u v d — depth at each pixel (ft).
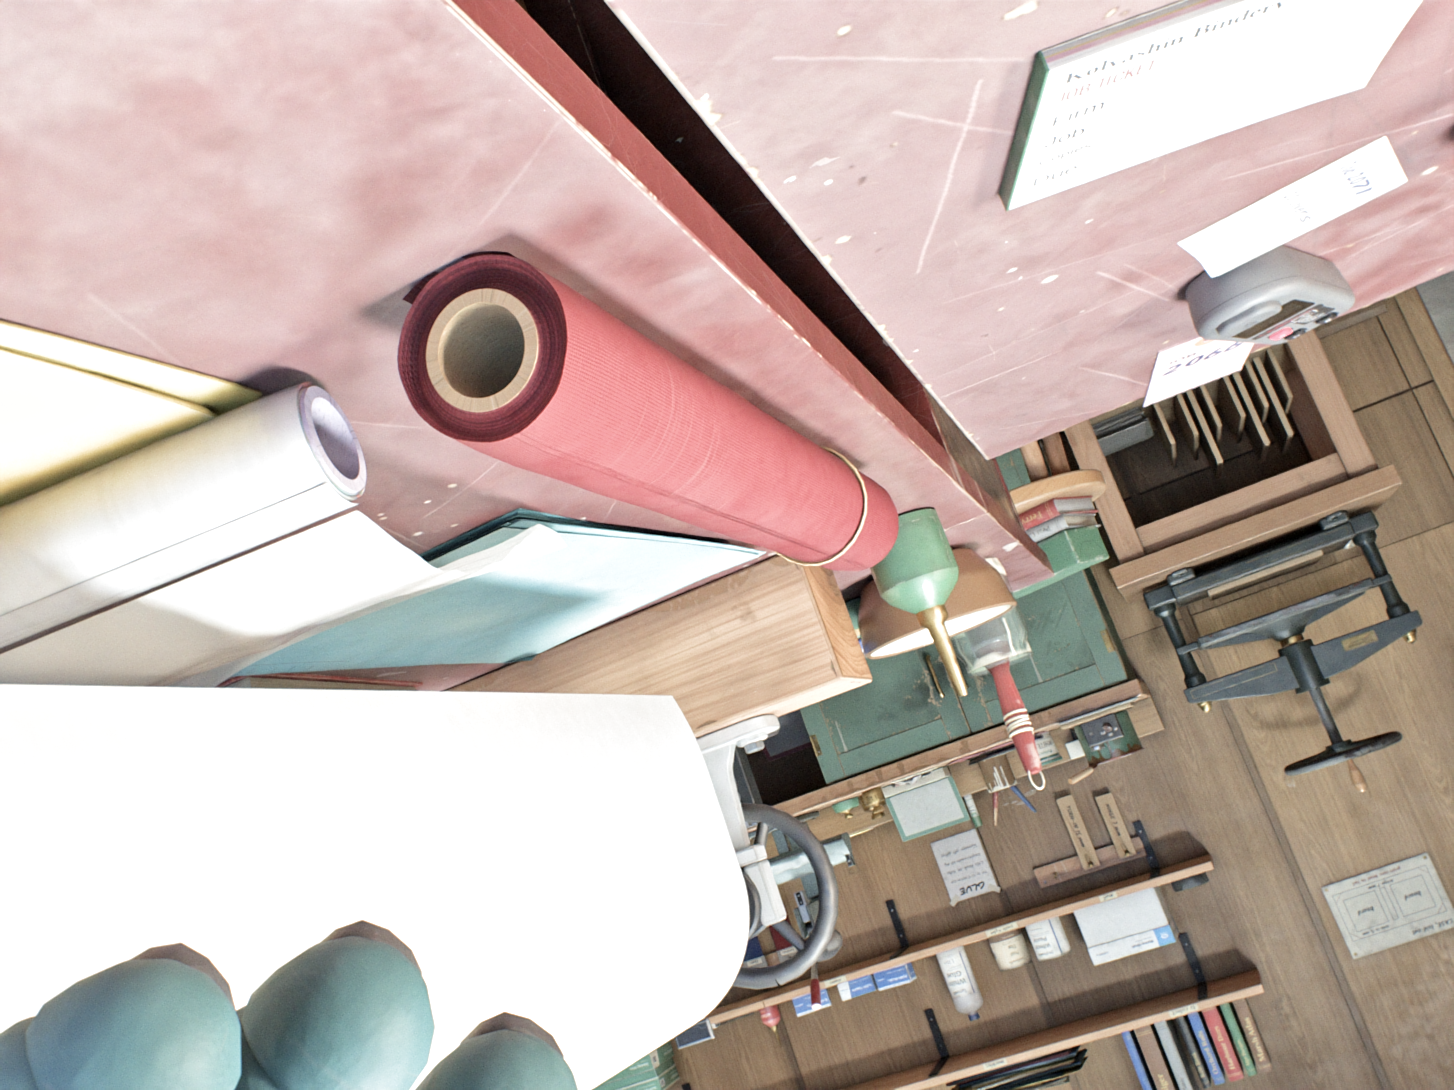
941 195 1.805
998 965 13.947
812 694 3.329
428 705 1.961
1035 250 2.114
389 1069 0.327
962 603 3.875
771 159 1.558
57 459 1.508
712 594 3.335
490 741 2.063
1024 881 14.328
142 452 1.514
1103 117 1.681
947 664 3.317
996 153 1.741
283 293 1.352
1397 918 13.192
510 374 1.527
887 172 1.688
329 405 1.550
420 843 1.777
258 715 1.598
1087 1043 13.975
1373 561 12.437
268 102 1.068
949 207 1.851
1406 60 1.890
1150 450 14.376
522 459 1.432
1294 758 13.638
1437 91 2.037
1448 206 2.619
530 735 2.194
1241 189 2.161
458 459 1.953
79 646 1.634
